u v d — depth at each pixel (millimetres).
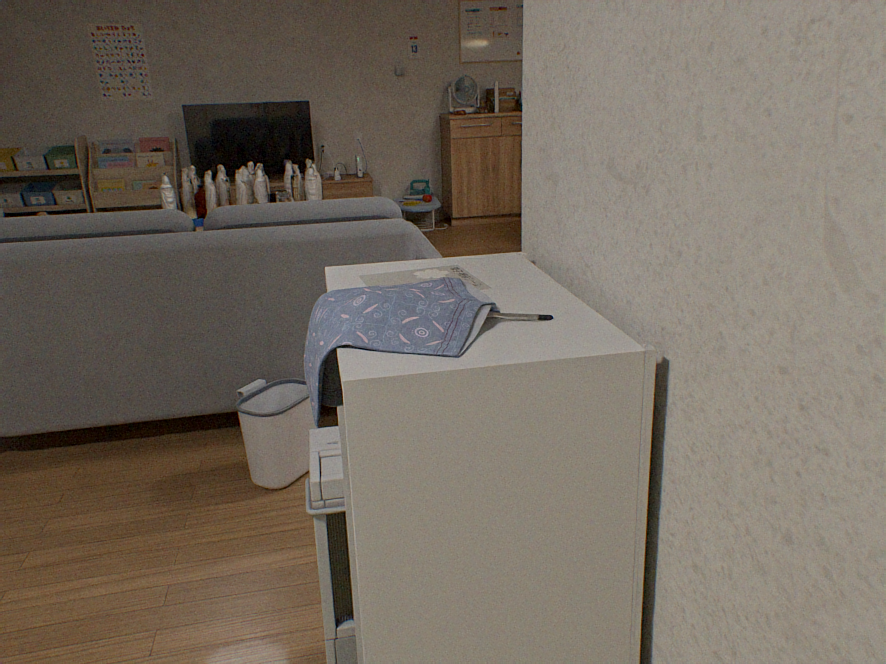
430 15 5662
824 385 481
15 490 2211
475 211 5786
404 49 5705
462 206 5755
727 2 550
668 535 724
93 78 5409
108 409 2311
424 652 736
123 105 5496
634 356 672
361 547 685
